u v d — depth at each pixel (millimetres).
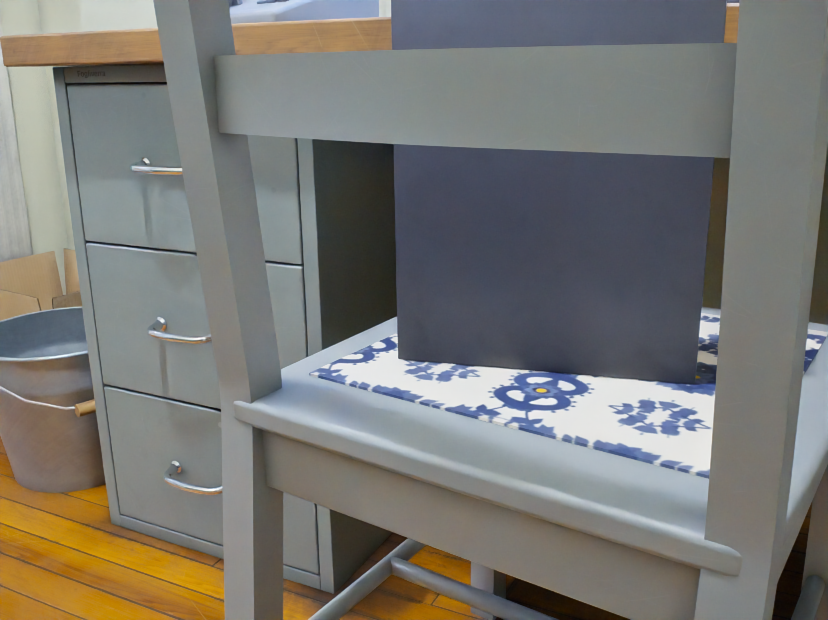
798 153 345
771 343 379
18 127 1933
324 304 1018
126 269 1144
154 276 1123
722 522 425
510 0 591
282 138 972
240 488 640
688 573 453
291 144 968
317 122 488
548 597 1111
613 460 518
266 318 617
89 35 1000
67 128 1126
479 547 535
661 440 539
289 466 623
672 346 627
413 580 824
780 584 1129
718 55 361
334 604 773
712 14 558
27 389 1322
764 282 371
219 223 570
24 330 1531
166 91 1032
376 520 583
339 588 1137
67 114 1119
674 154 381
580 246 626
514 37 597
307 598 1116
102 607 1101
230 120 541
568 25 585
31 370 1308
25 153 1958
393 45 623
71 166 1141
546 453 529
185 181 576
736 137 357
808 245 364
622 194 607
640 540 453
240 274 588
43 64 1048
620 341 637
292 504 1115
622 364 642
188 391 1150
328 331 1034
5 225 1910
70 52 1021
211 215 572
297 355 1045
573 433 551
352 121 469
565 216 623
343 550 1134
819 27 324
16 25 1896
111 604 1107
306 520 1111
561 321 646
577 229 623
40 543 1252
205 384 1131
